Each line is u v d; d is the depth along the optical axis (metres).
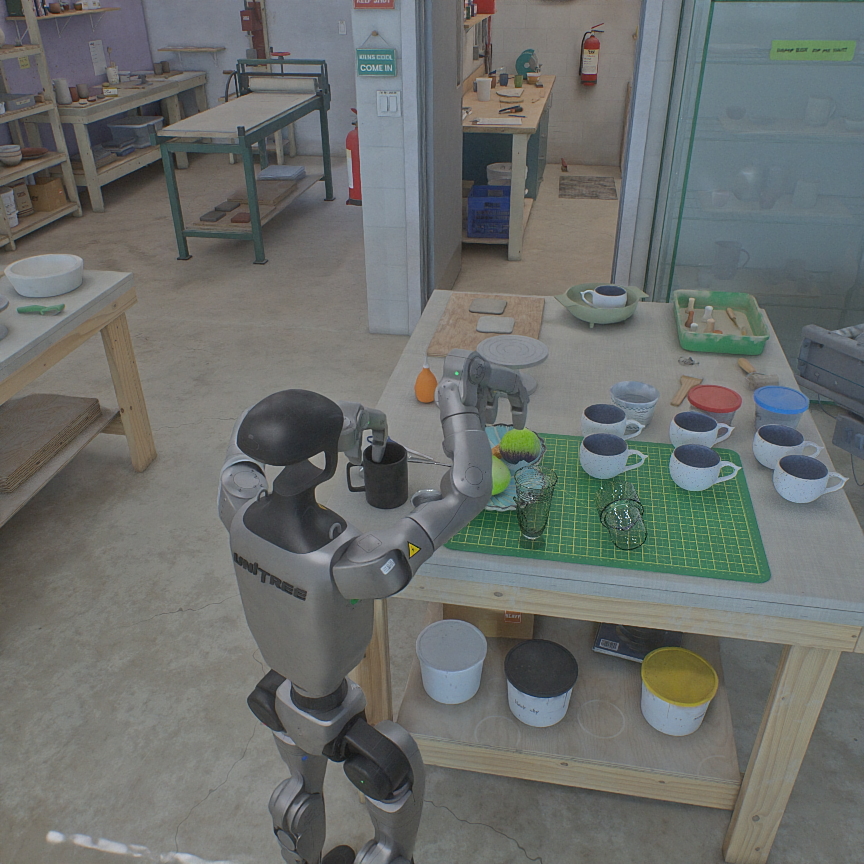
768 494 1.647
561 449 1.796
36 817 1.974
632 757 1.825
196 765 2.098
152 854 1.891
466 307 2.491
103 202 6.855
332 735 1.293
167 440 3.498
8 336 2.506
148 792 2.031
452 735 1.880
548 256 5.557
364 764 1.293
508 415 1.935
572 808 1.984
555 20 7.309
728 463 1.623
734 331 2.339
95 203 6.556
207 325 4.574
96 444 3.474
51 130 6.707
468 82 6.335
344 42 7.727
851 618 1.392
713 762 1.812
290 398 1.049
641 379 2.092
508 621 2.114
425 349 2.259
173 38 7.991
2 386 2.366
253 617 1.228
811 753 2.114
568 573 1.453
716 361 2.179
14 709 2.257
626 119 7.133
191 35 7.946
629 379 2.092
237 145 5.082
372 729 1.325
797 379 2.670
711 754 1.830
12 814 1.981
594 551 1.491
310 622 1.129
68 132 6.928
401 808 1.372
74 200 6.415
